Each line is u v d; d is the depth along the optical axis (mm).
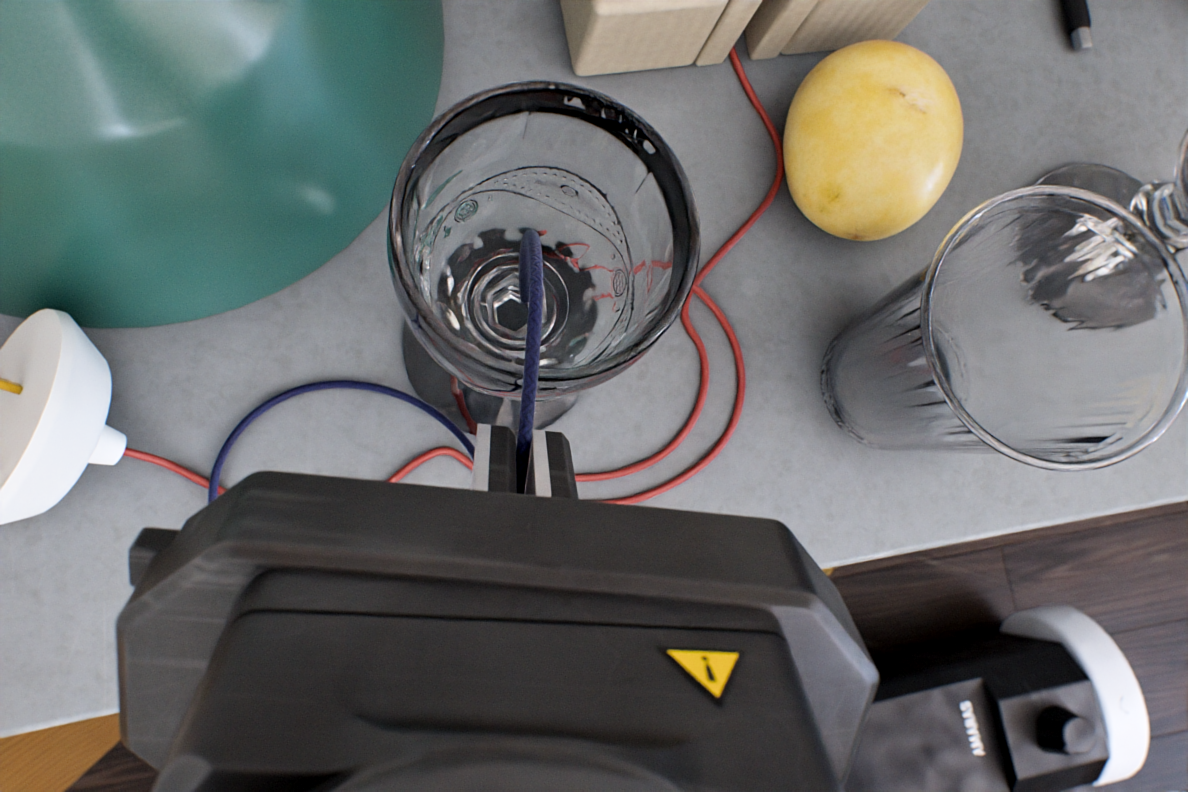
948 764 1064
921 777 1058
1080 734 1030
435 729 121
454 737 114
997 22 479
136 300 384
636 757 117
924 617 1281
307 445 405
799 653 161
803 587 160
